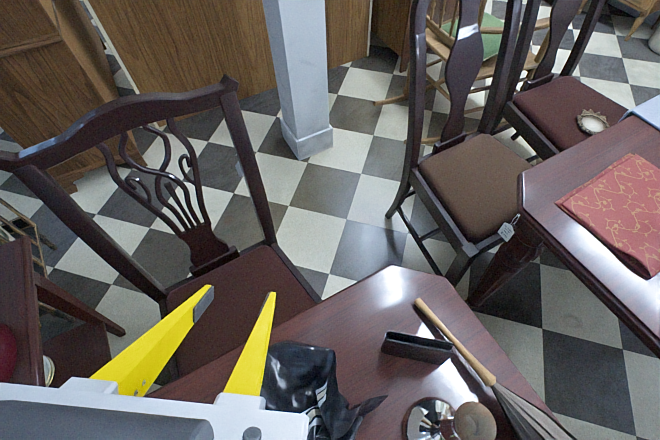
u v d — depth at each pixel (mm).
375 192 1818
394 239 1664
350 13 2168
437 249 1634
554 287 1529
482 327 676
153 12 1653
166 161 798
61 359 1211
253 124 2101
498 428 584
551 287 1529
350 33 2273
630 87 2279
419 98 1096
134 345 171
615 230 785
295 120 1726
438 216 1227
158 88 1921
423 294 712
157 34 1728
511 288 1528
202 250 1006
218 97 777
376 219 1726
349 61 2433
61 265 1596
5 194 1819
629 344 1397
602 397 1294
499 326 1438
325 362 602
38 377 768
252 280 1033
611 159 912
